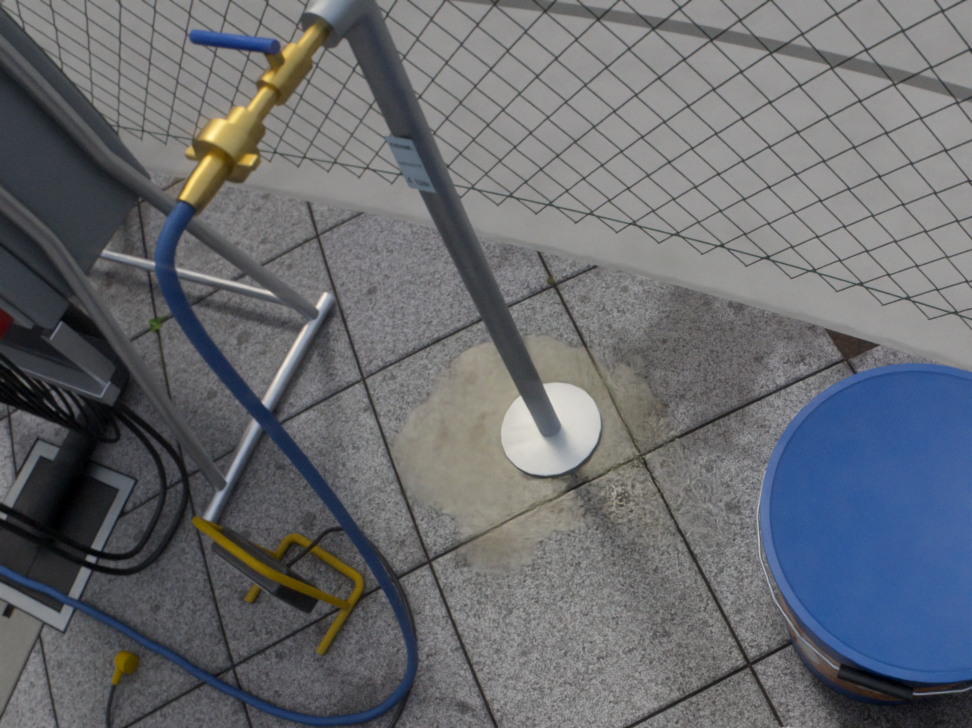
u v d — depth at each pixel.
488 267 1.007
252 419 1.408
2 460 1.426
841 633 0.933
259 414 0.709
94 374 1.067
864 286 1.415
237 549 1.095
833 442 1.002
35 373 1.106
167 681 1.294
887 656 0.926
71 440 1.369
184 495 1.366
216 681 1.280
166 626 1.323
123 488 1.403
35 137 0.861
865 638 0.932
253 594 1.327
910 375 1.030
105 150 0.930
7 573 1.335
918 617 0.939
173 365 1.483
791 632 1.197
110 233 1.011
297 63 0.584
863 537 0.967
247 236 1.576
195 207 0.545
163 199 1.046
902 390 1.023
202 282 1.465
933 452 0.999
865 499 0.981
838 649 0.925
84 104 0.905
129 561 1.360
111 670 1.298
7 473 1.417
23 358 1.115
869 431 1.007
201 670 1.289
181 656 1.298
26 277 0.909
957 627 0.936
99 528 1.382
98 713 1.275
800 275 1.446
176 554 1.363
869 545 0.964
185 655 1.308
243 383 0.673
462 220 0.909
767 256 1.429
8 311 0.917
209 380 1.470
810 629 0.932
